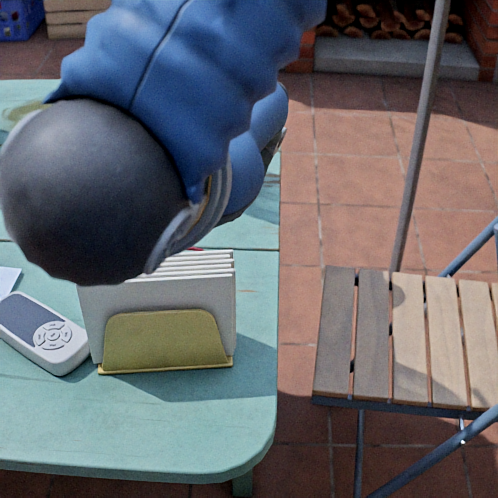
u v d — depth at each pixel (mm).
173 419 654
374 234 2063
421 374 1070
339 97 2729
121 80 259
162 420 653
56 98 276
